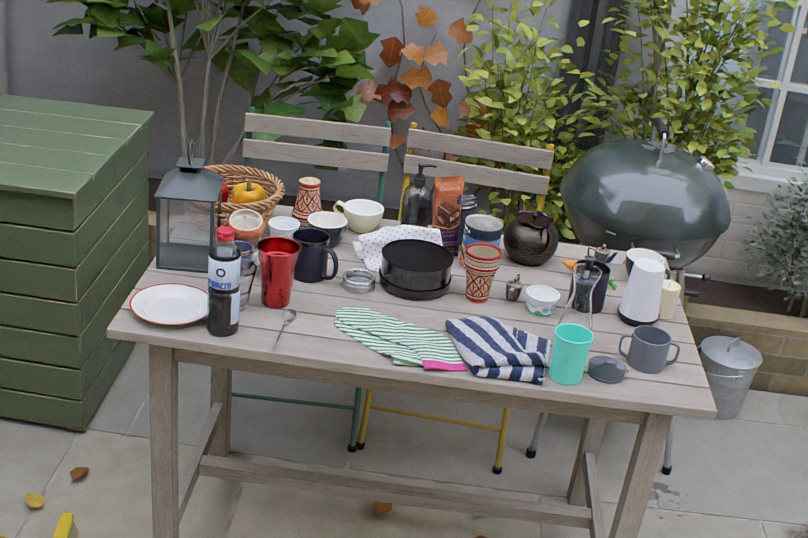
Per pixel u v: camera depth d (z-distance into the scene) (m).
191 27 3.469
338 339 2.031
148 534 2.512
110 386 3.069
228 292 1.946
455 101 3.509
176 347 1.968
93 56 3.542
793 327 3.358
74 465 2.715
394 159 3.621
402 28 3.412
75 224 2.549
